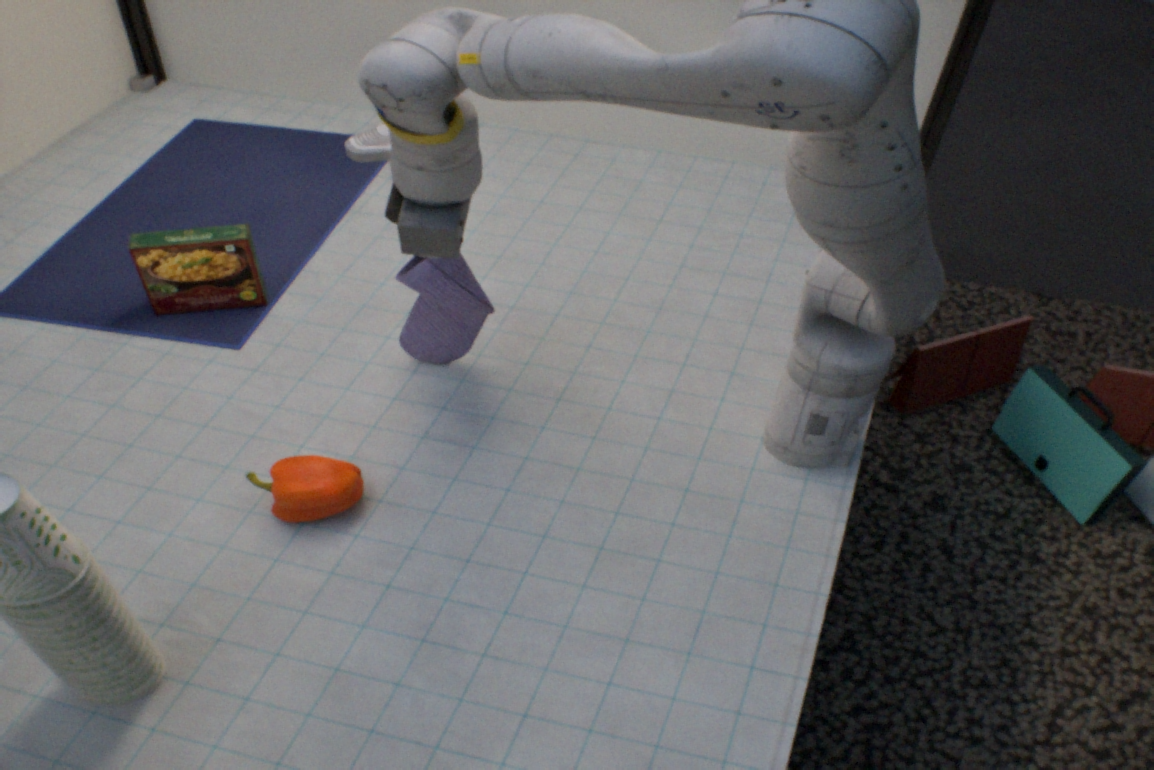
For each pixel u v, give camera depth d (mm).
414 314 1189
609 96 661
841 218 740
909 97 660
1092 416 2046
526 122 1691
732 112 607
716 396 1235
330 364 1255
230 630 969
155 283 1265
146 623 971
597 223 1501
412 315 1191
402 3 1566
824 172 715
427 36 764
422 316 1190
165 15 1694
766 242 1480
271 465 1129
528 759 882
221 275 1275
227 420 1178
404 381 1237
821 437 1103
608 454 1158
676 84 604
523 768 876
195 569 1021
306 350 1273
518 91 714
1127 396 2228
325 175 1573
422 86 761
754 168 1634
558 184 1578
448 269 1077
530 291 1376
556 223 1498
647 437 1180
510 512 1091
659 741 899
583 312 1346
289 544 1049
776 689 942
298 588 1008
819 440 1107
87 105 1682
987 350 2322
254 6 1637
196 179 1555
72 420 1169
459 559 1042
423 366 1258
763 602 1014
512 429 1183
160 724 893
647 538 1070
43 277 1363
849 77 546
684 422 1200
